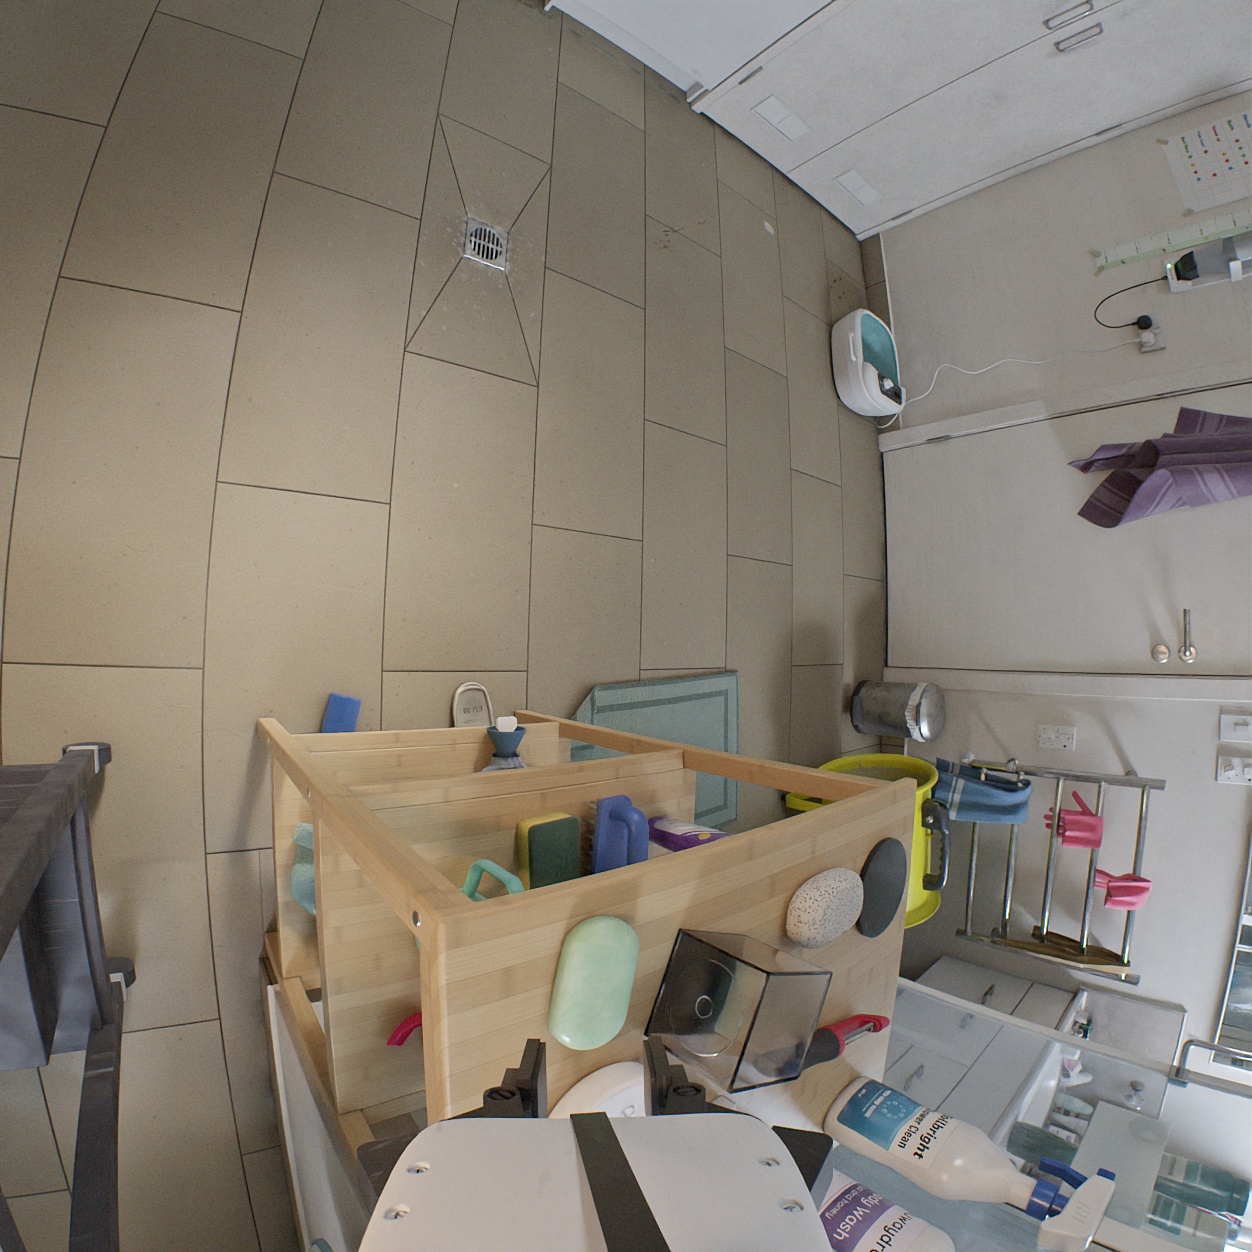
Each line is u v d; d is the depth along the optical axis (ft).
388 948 1.858
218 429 2.935
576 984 1.004
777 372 5.940
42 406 2.392
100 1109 1.469
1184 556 4.492
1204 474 3.997
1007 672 5.828
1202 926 3.990
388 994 1.842
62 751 2.316
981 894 5.767
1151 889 4.419
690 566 5.023
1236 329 4.026
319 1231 2.170
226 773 2.900
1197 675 4.385
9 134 2.158
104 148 2.475
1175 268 4.340
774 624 5.687
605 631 4.461
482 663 3.855
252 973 2.870
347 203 3.353
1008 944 5.027
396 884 1.135
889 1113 1.534
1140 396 4.767
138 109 2.560
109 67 2.429
